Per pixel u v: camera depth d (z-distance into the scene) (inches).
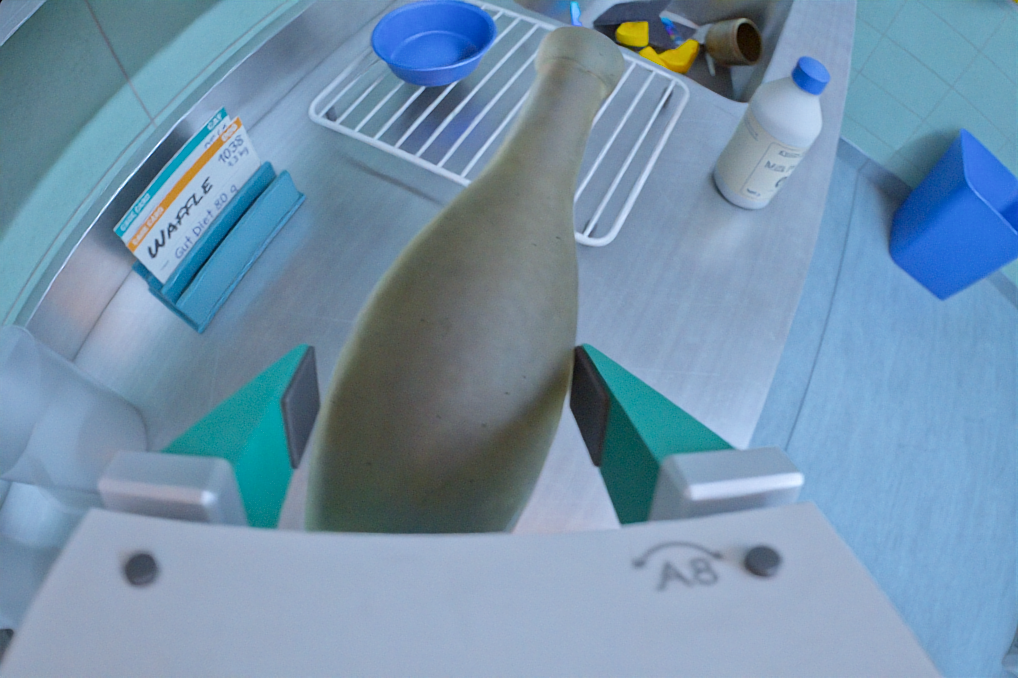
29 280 13.90
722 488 3.34
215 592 2.23
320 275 18.85
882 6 45.30
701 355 18.73
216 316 18.06
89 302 16.75
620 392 4.97
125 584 2.10
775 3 30.96
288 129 21.15
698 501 3.31
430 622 2.27
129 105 14.86
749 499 3.38
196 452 3.55
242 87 19.07
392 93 20.57
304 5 19.46
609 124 22.12
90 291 16.57
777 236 20.80
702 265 19.99
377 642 2.13
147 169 16.65
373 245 19.38
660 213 20.66
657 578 2.58
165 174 15.21
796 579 2.50
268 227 18.69
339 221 19.66
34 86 10.30
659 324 19.02
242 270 18.43
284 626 2.13
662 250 20.08
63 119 12.26
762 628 2.21
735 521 2.99
